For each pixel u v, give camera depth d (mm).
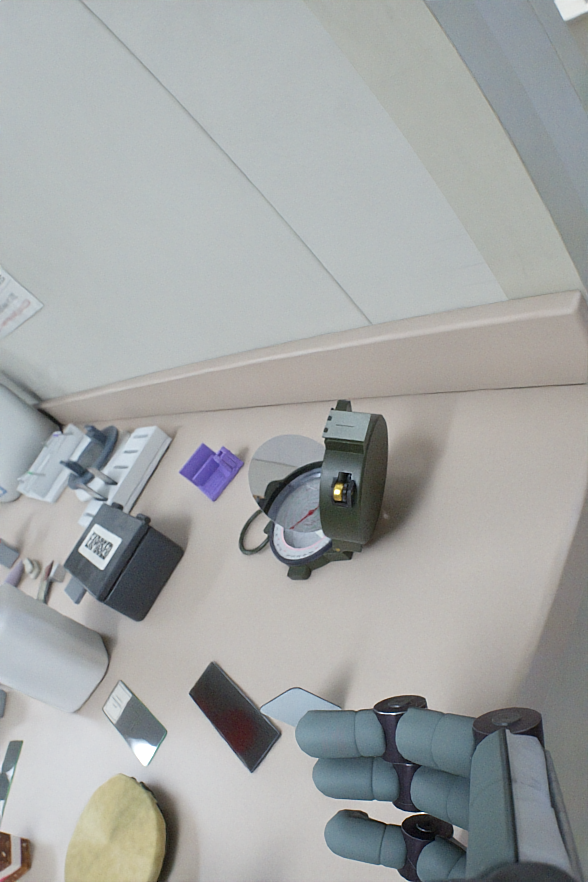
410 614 246
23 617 337
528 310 238
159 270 376
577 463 235
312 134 223
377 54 176
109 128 269
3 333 659
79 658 358
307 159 237
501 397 290
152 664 344
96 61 229
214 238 318
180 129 251
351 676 245
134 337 491
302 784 224
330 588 288
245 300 362
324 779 140
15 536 705
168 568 390
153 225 332
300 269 309
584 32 1344
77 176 318
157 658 345
